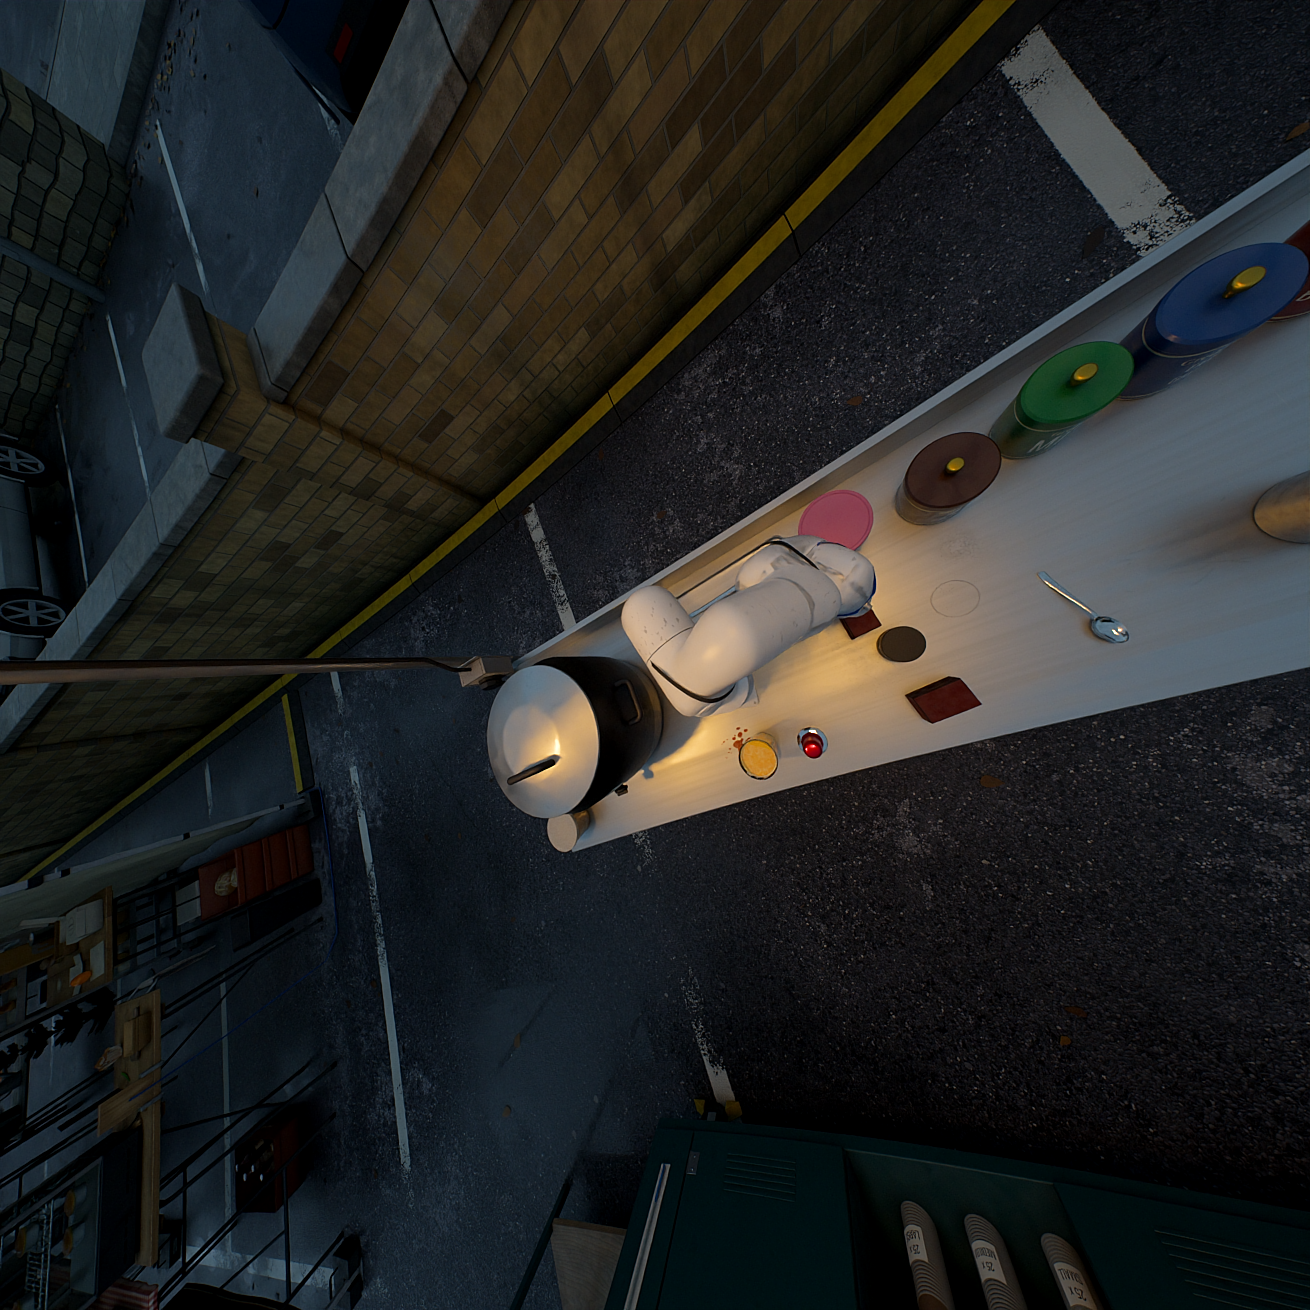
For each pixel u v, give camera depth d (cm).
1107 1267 96.3
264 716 362.6
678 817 87.2
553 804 64.7
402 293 140.7
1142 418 58.2
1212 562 55.1
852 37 134.1
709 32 119.9
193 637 267.7
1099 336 60.4
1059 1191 107.4
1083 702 59.3
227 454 166.7
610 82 119.4
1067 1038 122.1
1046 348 60.3
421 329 151.4
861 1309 103.6
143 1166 229.6
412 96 112.0
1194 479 56.0
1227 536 54.7
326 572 252.3
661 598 40.8
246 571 229.8
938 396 61.5
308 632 308.0
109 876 309.8
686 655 35.0
